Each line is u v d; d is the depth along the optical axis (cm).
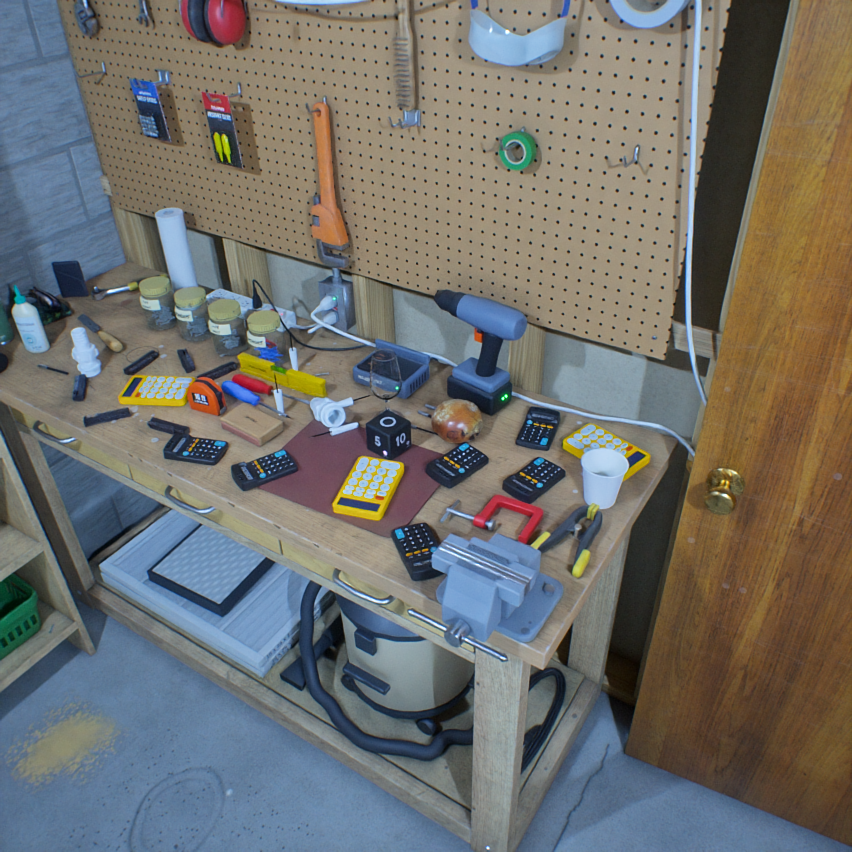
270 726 204.2
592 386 172.8
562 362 173.9
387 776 183.4
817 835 178.5
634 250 135.3
